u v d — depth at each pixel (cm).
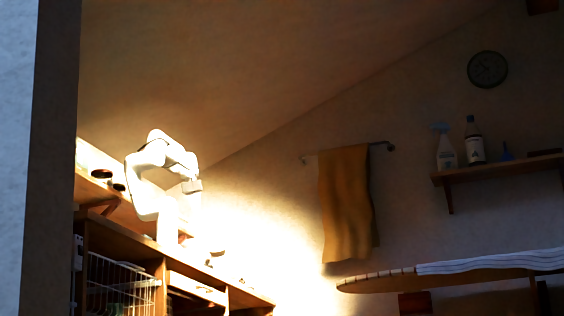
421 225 362.0
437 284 336.3
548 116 359.7
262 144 402.9
